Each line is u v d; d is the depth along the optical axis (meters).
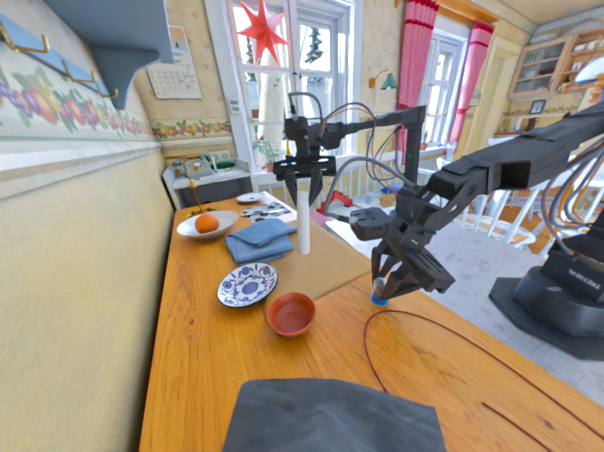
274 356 0.272
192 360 0.274
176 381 0.251
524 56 2.927
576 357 0.330
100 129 0.415
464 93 2.385
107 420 0.199
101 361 0.217
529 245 1.806
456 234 0.723
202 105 1.189
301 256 0.488
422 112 0.523
